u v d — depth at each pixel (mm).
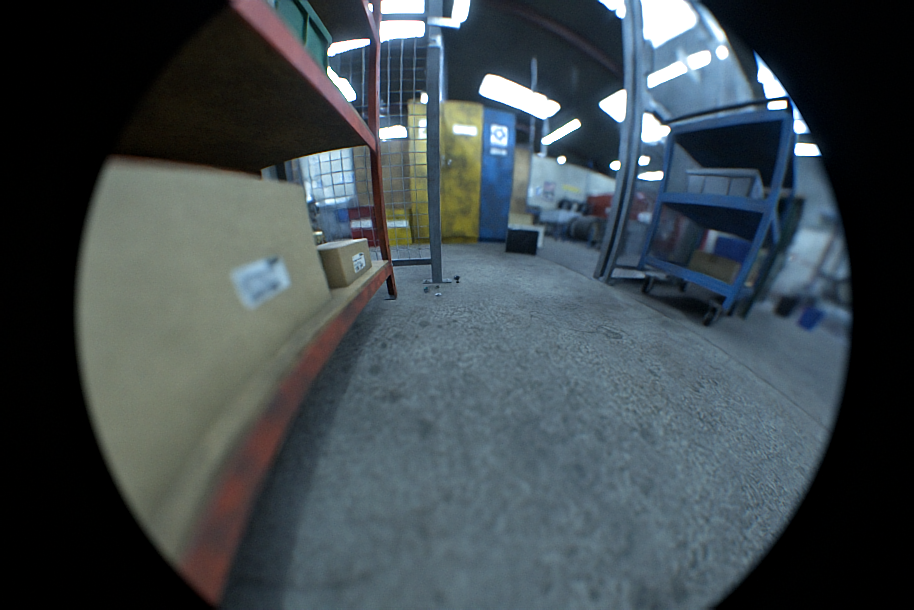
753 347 297
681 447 148
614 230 785
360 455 182
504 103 4814
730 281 477
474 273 947
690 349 349
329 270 310
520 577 77
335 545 88
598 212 5777
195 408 53
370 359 349
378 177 446
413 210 1940
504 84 3796
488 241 2380
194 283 63
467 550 102
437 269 757
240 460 63
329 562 72
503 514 133
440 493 154
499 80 3675
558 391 284
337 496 132
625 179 640
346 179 4029
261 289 133
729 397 183
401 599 58
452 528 121
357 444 195
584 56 1958
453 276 889
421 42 2279
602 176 5024
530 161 2166
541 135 6105
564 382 302
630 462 157
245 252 110
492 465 184
